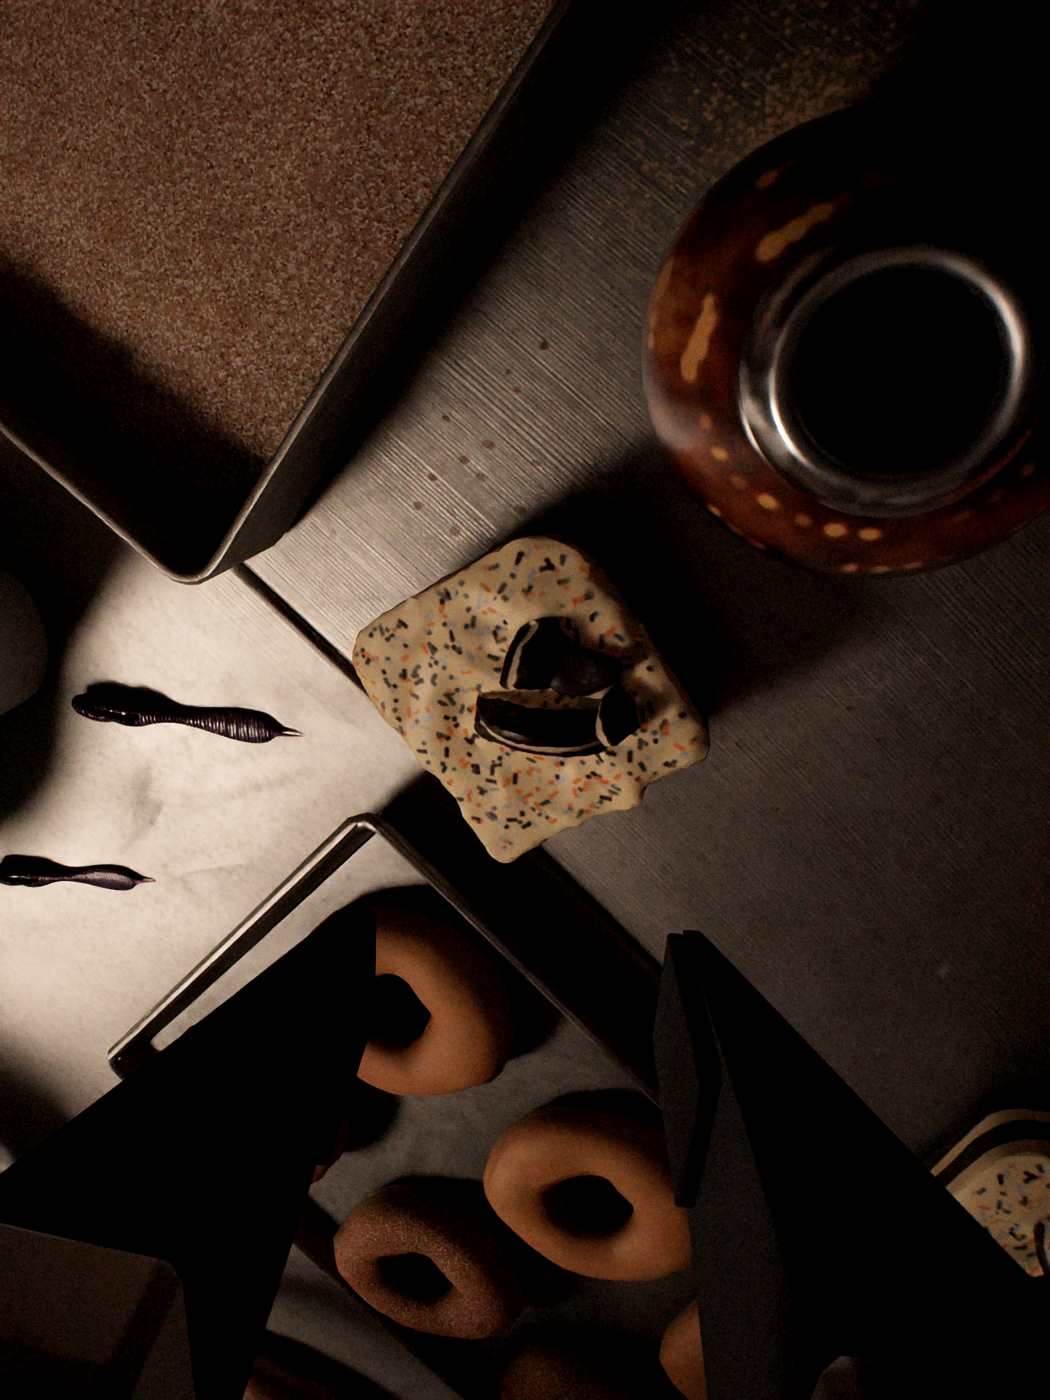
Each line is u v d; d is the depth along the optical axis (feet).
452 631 0.829
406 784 1.094
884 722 0.793
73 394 1.027
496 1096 1.218
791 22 0.604
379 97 0.731
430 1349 1.502
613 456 0.820
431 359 0.865
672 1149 0.327
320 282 0.832
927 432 0.655
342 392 0.809
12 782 1.461
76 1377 0.171
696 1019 0.326
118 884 1.420
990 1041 0.856
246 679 1.145
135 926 1.461
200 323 0.910
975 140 0.445
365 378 0.829
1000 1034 0.847
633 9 0.649
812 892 0.896
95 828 1.407
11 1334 0.179
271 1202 0.289
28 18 0.847
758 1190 0.232
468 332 0.836
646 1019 1.063
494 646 0.815
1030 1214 0.760
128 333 0.956
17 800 1.474
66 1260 0.198
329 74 0.740
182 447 0.987
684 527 0.815
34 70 0.868
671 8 0.637
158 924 1.431
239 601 1.100
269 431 0.930
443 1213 1.298
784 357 0.472
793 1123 0.252
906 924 0.856
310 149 0.777
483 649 0.823
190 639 1.161
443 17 0.678
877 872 0.852
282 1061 0.301
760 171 0.515
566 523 0.870
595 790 0.833
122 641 1.219
